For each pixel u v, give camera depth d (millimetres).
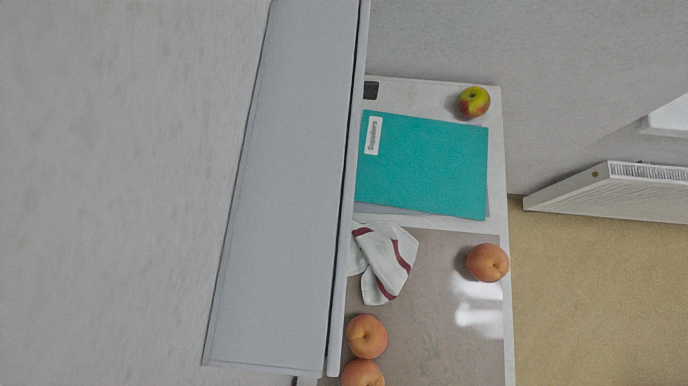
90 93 91
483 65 732
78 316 94
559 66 710
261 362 181
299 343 184
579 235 1706
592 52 659
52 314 85
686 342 1557
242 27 202
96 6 90
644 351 1546
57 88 81
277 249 199
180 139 142
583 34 616
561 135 1015
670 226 1720
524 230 1713
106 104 98
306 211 206
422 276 638
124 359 116
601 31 605
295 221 204
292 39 243
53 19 78
